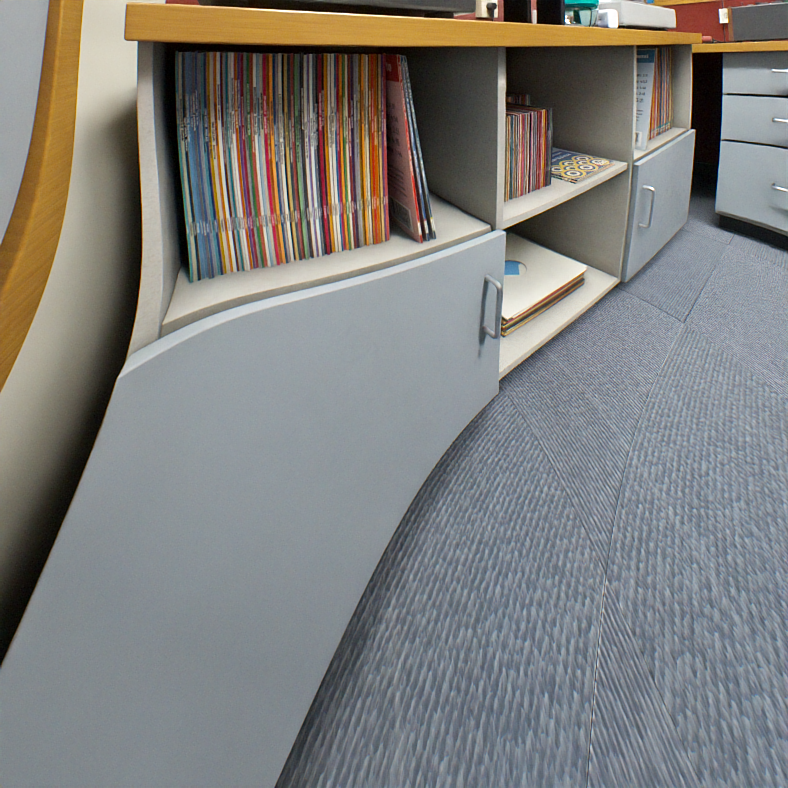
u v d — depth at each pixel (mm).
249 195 418
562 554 435
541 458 492
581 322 748
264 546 330
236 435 313
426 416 442
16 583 369
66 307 284
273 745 344
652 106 1078
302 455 347
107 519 274
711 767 387
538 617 410
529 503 459
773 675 420
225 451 309
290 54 469
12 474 295
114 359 400
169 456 289
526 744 378
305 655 355
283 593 341
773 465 529
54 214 236
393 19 447
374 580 422
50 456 336
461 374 486
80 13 258
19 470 301
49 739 275
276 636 340
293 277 399
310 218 460
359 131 521
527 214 634
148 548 287
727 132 1103
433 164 744
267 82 450
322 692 392
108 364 387
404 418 421
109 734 289
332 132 494
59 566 266
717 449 527
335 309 383
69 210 263
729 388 597
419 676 391
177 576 298
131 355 283
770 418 573
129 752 295
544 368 623
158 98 343
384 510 401
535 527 446
